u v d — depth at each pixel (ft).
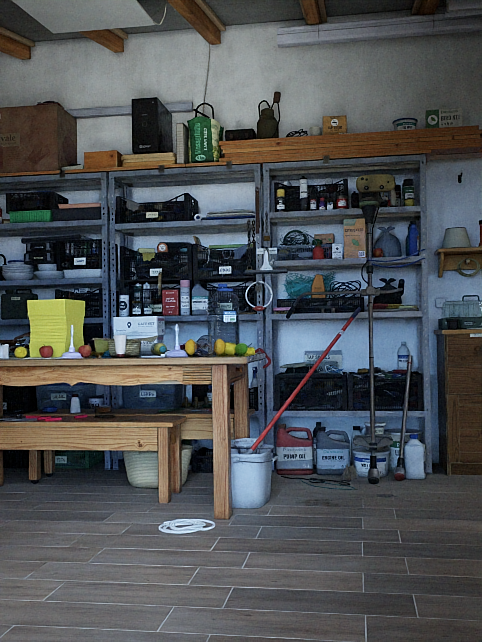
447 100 15.787
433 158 15.267
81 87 17.133
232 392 15.164
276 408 15.024
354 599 7.699
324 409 14.867
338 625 7.020
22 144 15.929
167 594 7.938
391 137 14.667
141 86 16.898
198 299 15.300
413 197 14.981
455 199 15.729
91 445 12.512
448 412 14.251
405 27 14.754
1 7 14.169
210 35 15.655
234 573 8.599
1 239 17.401
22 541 10.135
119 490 13.400
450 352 14.265
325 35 15.010
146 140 15.459
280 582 8.260
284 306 15.325
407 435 14.666
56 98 17.229
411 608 7.428
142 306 15.746
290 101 16.335
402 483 13.619
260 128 15.491
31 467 14.134
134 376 11.431
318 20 14.773
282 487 13.418
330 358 16.025
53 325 12.319
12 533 10.564
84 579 8.484
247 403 13.135
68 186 17.044
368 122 16.051
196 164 15.294
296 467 14.556
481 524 10.635
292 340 16.250
